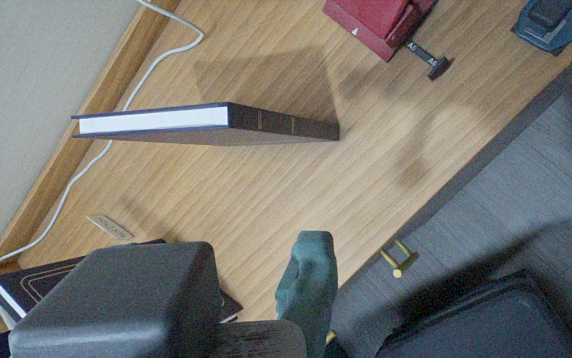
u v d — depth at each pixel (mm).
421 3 497
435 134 505
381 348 1092
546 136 1138
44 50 579
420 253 1282
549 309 999
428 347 1040
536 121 1146
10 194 725
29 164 705
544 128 1139
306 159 576
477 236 1215
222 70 628
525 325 952
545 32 413
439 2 499
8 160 671
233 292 634
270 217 603
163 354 81
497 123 478
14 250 815
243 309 627
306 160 576
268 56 595
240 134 404
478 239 1214
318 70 565
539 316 940
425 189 512
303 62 573
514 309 959
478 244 1215
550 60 456
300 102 577
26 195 748
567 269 1130
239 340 106
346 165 553
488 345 984
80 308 86
